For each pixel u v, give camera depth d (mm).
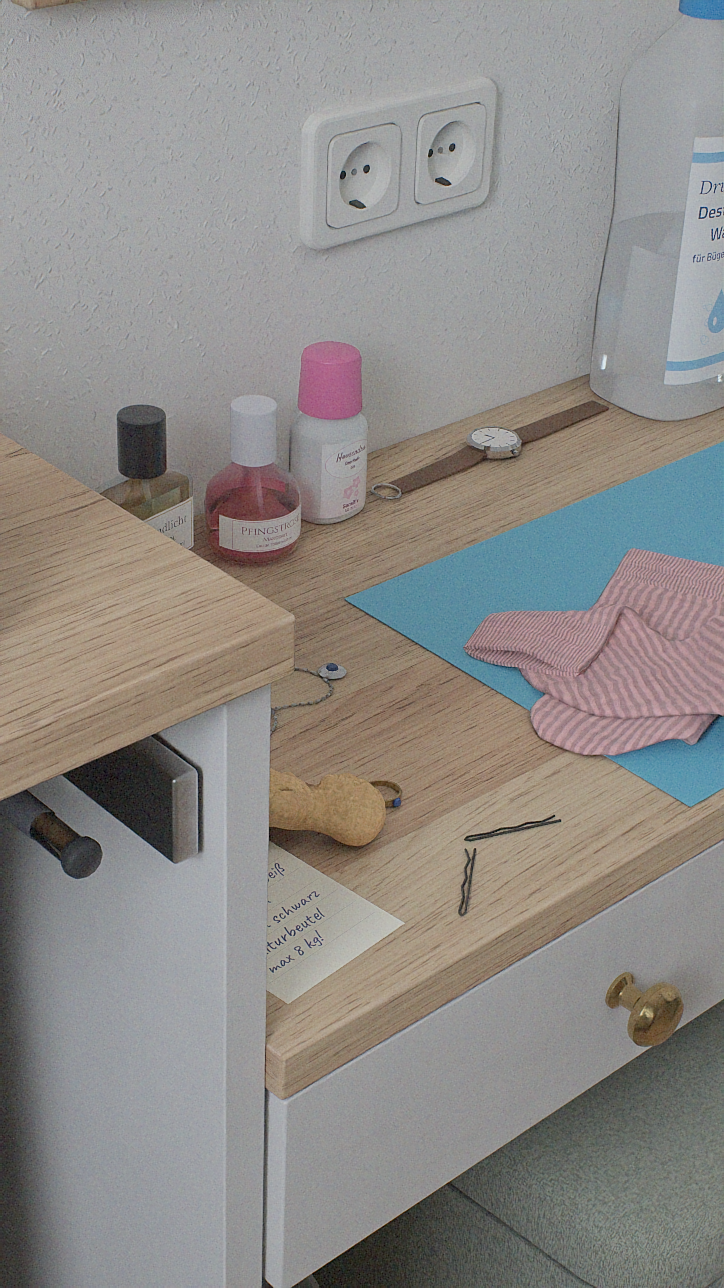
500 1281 1297
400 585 1156
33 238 1060
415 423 1328
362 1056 866
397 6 1165
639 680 1048
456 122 1235
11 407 1097
